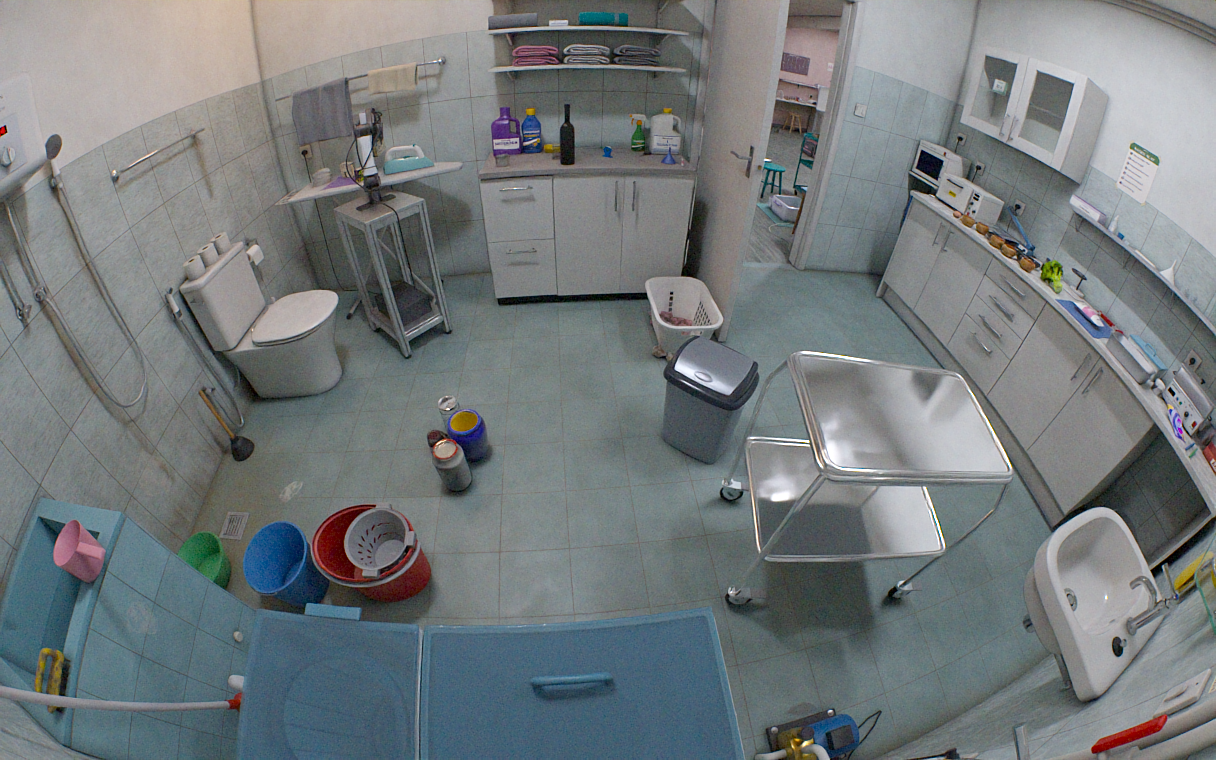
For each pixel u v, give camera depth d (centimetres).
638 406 201.2
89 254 73.6
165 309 124.0
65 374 69.5
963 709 98.3
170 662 62.3
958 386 104.7
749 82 156.8
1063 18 91.8
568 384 209.9
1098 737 22.9
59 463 64.6
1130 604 46.6
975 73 161.2
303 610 121.5
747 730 105.0
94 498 79.8
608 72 201.4
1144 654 33.4
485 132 218.1
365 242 253.9
